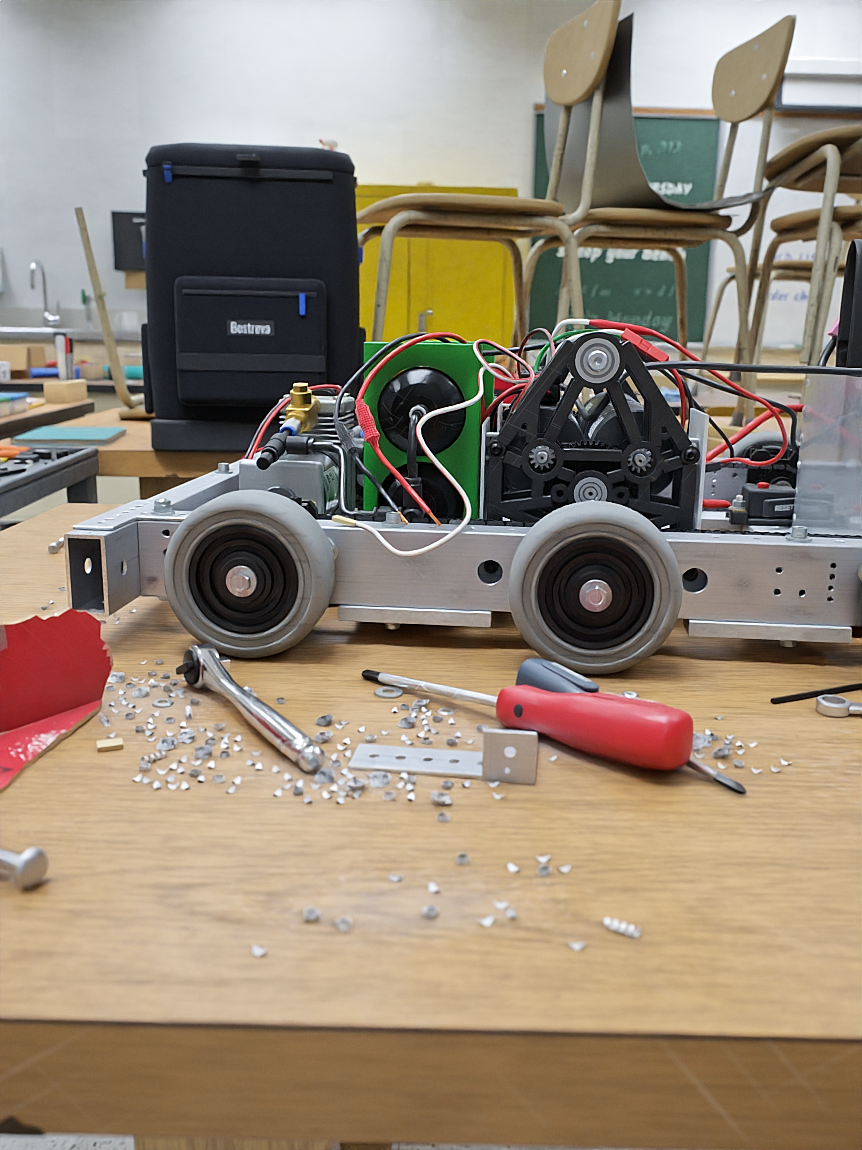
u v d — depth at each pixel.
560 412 0.670
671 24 5.372
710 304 5.688
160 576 0.662
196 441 1.615
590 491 0.679
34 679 0.508
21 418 1.958
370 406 0.729
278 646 0.614
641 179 1.871
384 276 1.741
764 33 2.007
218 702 0.551
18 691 0.501
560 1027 0.297
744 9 5.370
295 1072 0.300
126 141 5.386
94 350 5.058
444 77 5.382
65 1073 0.301
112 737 0.501
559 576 0.592
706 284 5.669
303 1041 0.298
